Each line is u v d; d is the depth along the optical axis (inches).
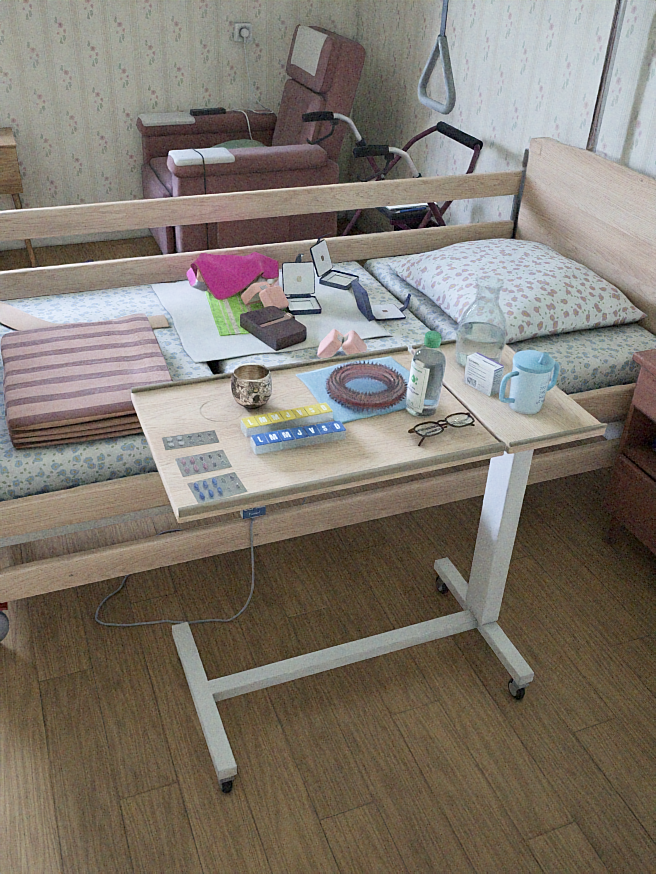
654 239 94.81
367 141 171.89
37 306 95.12
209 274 97.22
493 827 67.02
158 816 66.69
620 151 104.16
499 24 122.99
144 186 156.67
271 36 162.22
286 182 143.67
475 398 64.66
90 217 97.07
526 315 90.62
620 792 70.08
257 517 79.66
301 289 98.09
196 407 61.98
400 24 150.61
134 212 98.65
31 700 75.54
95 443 72.73
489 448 58.24
